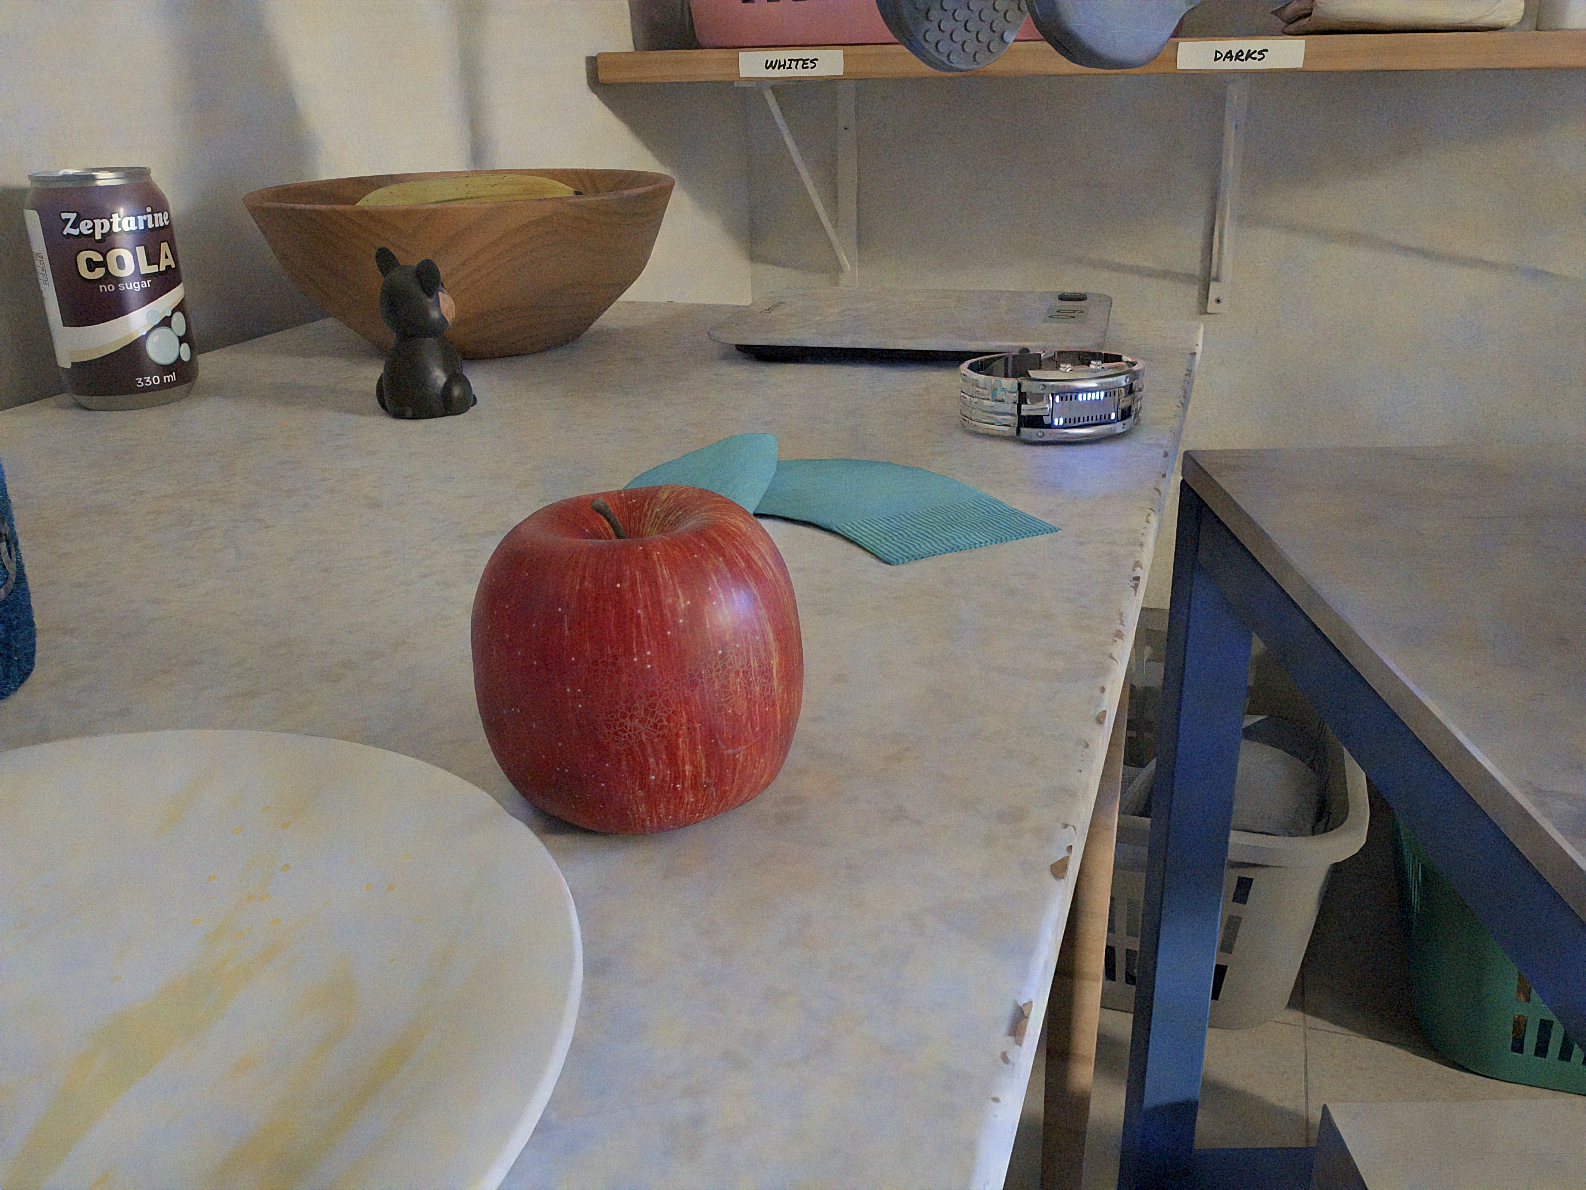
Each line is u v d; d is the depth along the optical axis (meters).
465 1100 0.194
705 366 0.744
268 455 0.590
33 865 0.269
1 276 0.699
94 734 0.342
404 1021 0.218
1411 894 1.352
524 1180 0.202
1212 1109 1.230
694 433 0.610
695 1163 0.205
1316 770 1.497
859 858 0.282
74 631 0.407
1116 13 0.271
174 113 0.800
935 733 0.334
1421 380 1.546
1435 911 1.224
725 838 0.291
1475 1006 1.225
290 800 0.280
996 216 1.629
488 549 0.468
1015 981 0.244
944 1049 0.227
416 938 0.237
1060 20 0.267
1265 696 1.668
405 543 0.476
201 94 0.819
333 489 0.540
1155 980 0.820
